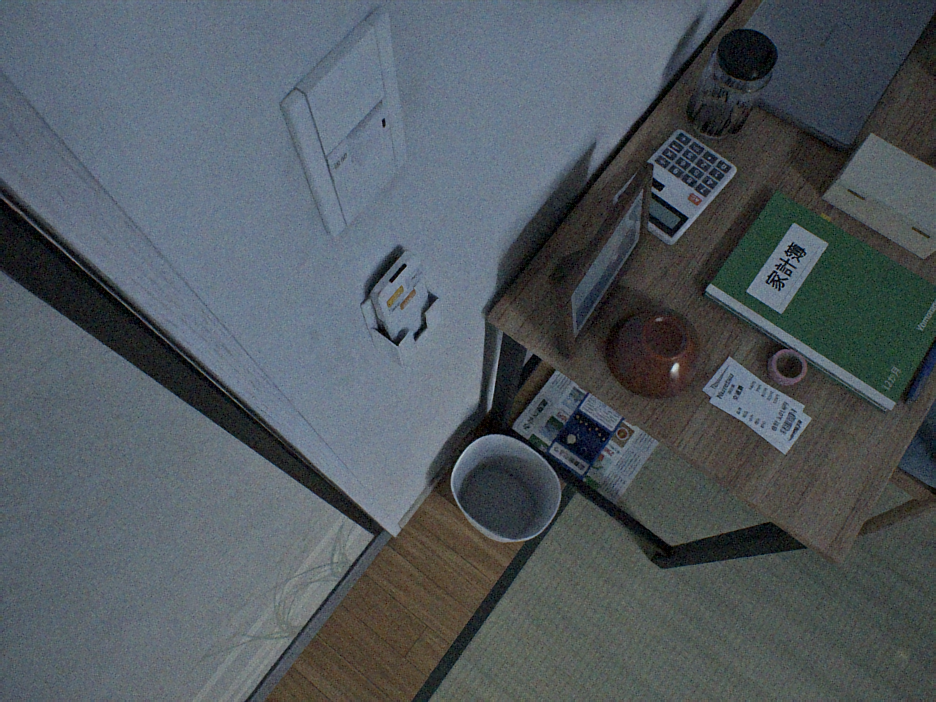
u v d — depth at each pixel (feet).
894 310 2.927
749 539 3.241
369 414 2.522
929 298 2.944
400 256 1.837
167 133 0.897
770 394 2.857
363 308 1.808
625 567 4.917
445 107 1.524
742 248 3.020
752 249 3.018
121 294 1.145
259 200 1.155
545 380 5.351
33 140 0.714
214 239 1.117
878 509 5.042
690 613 4.820
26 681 1.722
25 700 1.783
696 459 2.783
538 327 2.963
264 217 1.197
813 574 4.901
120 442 1.420
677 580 4.889
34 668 1.715
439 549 4.956
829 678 4.690
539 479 4.655
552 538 4.979
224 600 2.745
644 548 4.957
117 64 0.774
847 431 2.818
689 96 3.336
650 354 2.730
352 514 3.793
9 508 1.246
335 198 1.309
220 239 1.130
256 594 3.113
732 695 4.658
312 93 1.056
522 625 4.796
